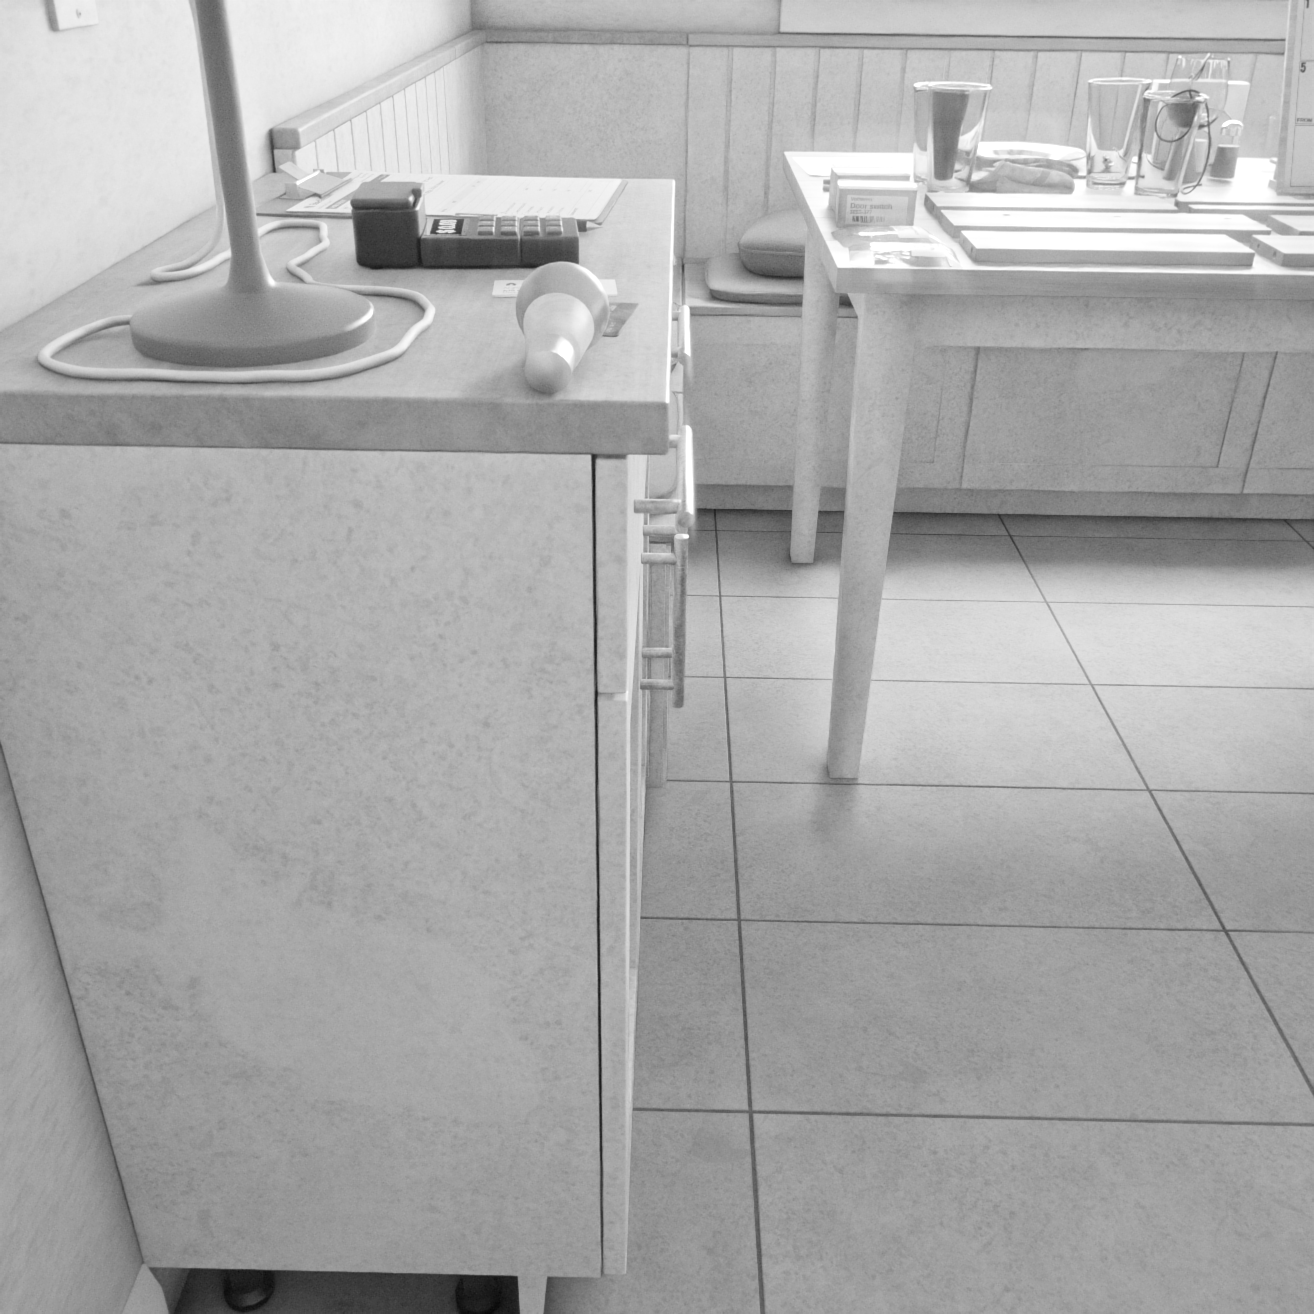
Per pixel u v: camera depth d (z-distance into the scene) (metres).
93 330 0.819
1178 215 1.725
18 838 0.870
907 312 1.576
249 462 0.745
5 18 0.833
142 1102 1.001
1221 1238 1.249
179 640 0.802
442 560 0.772
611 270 0.999
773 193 2.836
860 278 1.513
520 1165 1.028
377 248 0.981
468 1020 0.953
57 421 0.734
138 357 0.784
